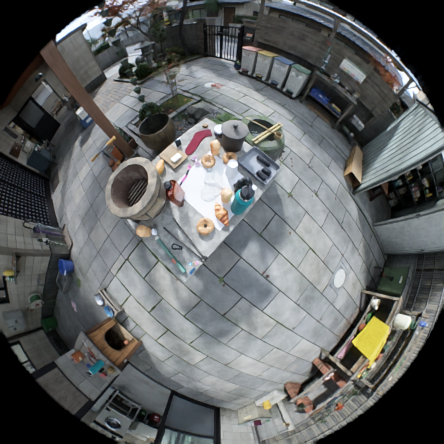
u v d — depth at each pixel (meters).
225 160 0.739
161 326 1.200
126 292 1.258
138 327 1.181
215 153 0.748
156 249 0.686
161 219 0.713
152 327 1.192
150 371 1.029
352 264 1.299
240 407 0.828
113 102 1.840
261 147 0.929
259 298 1.268
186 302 1.260
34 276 0.614
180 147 0.788
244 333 1.192
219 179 0.745
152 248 0.687
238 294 1.278
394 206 1.386
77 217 1.401
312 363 1.018
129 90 1.902
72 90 0.293
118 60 2.869
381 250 1.309
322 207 1.432
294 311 1.226
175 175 0.755
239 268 1.323
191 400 0.861
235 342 1.170
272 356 1.109
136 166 0.532
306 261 1.327
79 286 1.228
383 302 0.849
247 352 1.138
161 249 0.687
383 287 0.841
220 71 1.948
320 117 1.740
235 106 1.691
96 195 1.453
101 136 1.644
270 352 1.125
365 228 1.385
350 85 0.872
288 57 1.268
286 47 0.988
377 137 1.070
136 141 1.588
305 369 1.000
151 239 0.695
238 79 1.874
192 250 0.688
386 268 0.959
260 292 1.279
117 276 1.288
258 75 1.714
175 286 1.288
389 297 0.604
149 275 1.302
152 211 0.576
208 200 0.725
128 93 1.872
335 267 1.304
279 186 1.467
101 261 1.310
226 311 1.244
